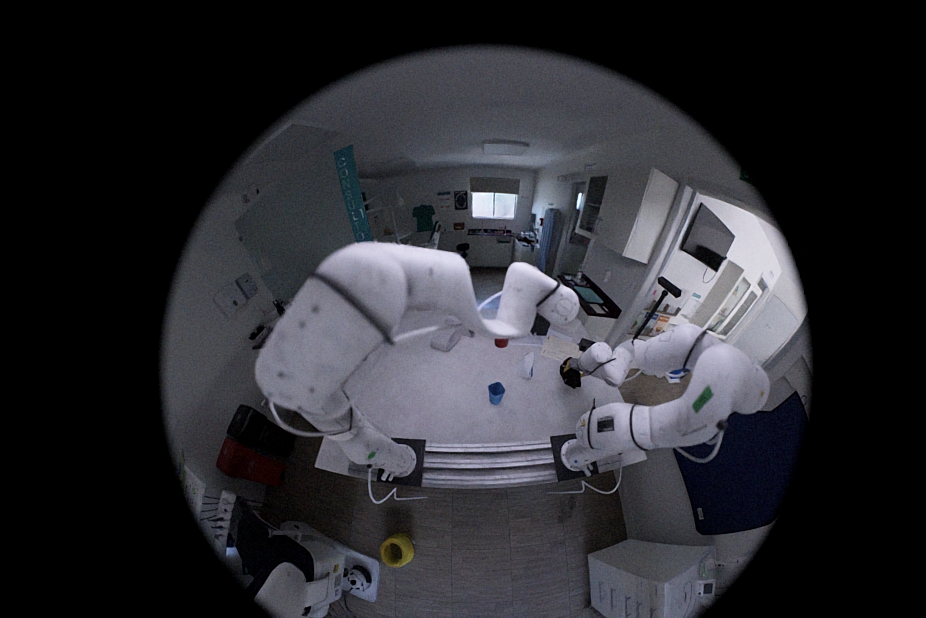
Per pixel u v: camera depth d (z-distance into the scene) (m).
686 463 0.605
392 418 0.706
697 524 0.399
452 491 1.233
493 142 1.222
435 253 0.182
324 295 0.092
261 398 1.089
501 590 0.742
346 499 1.076
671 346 0.229
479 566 0.867
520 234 3.630
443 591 0.721
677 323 1.434
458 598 0.692
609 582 0.517
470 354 0.957
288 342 0.091
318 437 1.390
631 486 1.047
